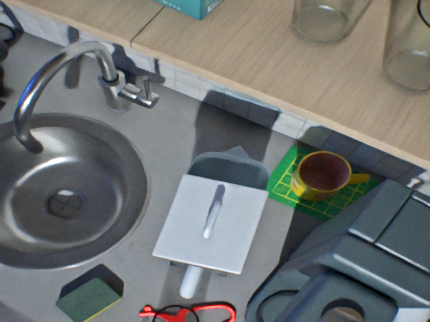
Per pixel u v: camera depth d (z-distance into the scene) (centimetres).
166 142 104.9
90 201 116.2
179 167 103.2
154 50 49.7
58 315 93.2
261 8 51.6
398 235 56.4
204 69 49.1
